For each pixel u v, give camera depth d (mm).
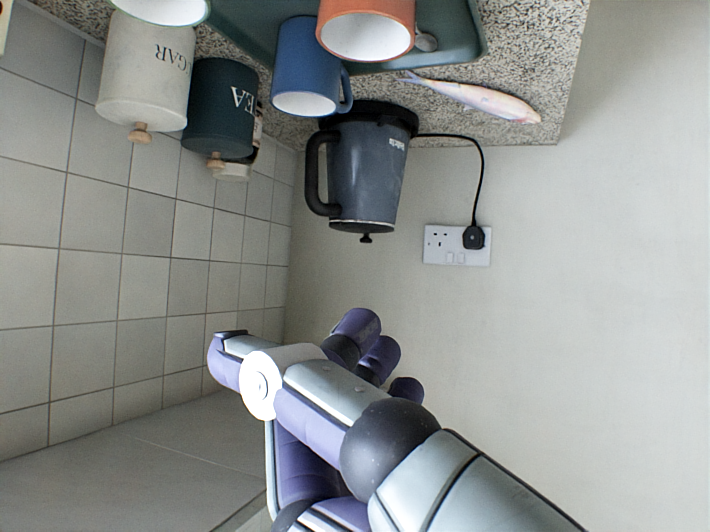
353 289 1021
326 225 1056
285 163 1043
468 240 899
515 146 911
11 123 458
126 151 614
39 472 450
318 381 94
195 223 763
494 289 909
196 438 600
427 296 959
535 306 878
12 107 458
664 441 775
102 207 581
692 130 791
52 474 450
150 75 469
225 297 854
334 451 85
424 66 535
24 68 466
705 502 742
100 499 414
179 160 717
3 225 458
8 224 463
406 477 72
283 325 1071
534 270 883
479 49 493
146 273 663
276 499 93
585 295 845
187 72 513
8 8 372
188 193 742
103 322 591
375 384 154
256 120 741
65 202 529
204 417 689
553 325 863
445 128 839
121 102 459
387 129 744
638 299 810
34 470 453
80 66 533
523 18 455
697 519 744
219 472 504
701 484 747
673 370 779
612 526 795
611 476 803
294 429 93
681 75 802
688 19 801
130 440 567
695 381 764
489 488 68
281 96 518
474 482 69
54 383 522
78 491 423
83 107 542
